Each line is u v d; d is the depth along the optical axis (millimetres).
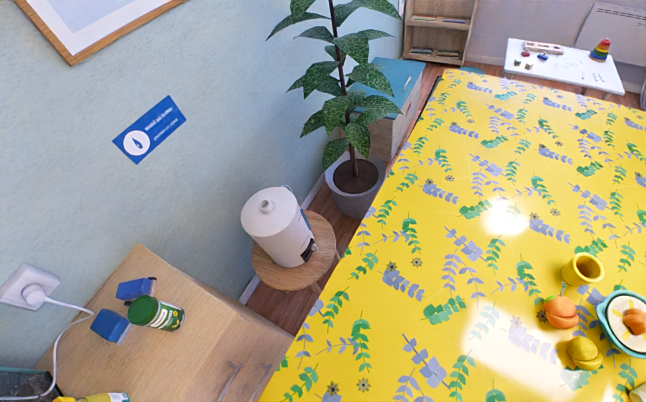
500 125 727
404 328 458
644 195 524
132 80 580
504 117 745
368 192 1278
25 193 456
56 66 442
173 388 479
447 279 498
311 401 411
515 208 564
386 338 453
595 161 603
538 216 543
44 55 419
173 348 528
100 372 511
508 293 463
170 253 835
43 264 515
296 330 1214
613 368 358
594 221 513
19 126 418
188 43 672
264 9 862
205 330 543
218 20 726
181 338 539
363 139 982
